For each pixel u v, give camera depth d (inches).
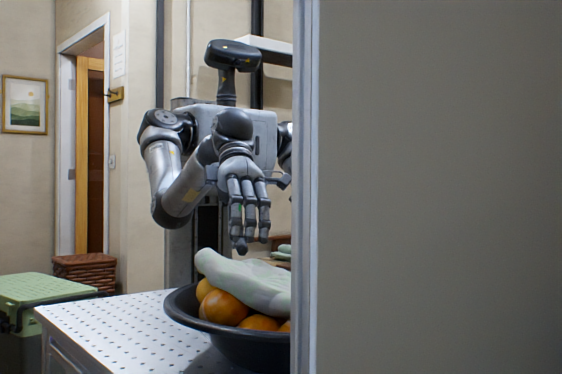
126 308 35.22
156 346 27.29
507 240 18.49
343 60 13.35
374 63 14.07
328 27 13.01
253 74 146.26
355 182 13.67
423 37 15.38
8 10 163.84
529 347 19.57
